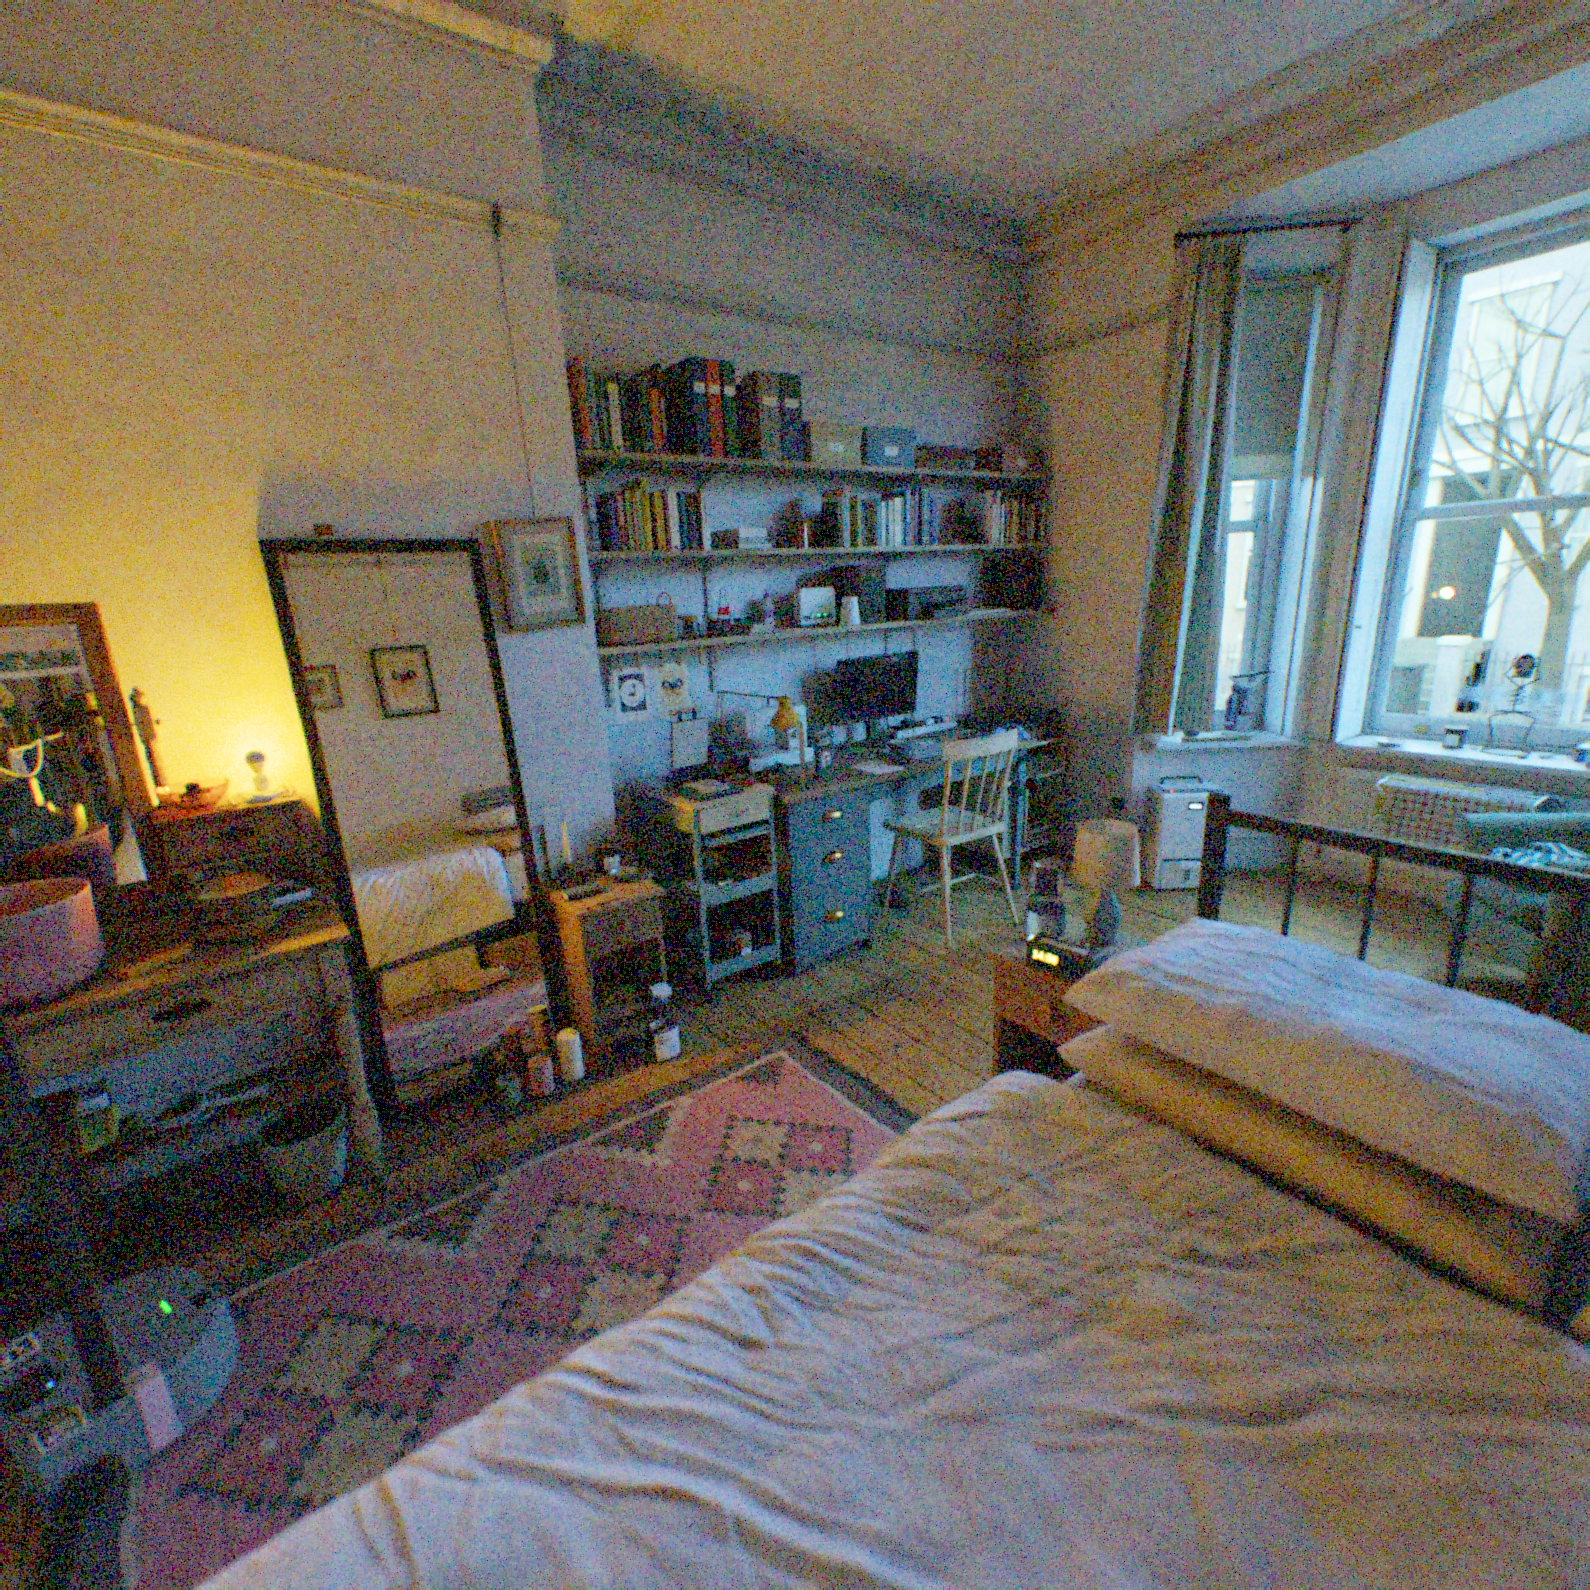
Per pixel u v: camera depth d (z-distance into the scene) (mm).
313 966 1919
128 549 1974
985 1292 1016
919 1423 870
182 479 2008
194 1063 2260
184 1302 1624
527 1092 2497
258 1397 1597
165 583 2026
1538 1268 987
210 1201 2129
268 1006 1882
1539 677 3253
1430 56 2614
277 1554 790
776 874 3026
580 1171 2152
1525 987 2866
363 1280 1849
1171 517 3605
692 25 2348
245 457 2071
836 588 3538
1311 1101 1136
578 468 2868
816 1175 2095
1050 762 4160
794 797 2938
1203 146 3139
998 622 4329
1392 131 2759
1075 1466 821
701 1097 2434
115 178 1850
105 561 1955
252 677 2166
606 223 2771
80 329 1860
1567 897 2433
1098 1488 801
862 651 3806
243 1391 1609
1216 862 1645
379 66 2087
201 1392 1537
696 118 2786
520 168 2314
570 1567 757
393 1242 1951
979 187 3364
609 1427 876
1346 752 3727
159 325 1934
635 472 2993
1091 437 3798
